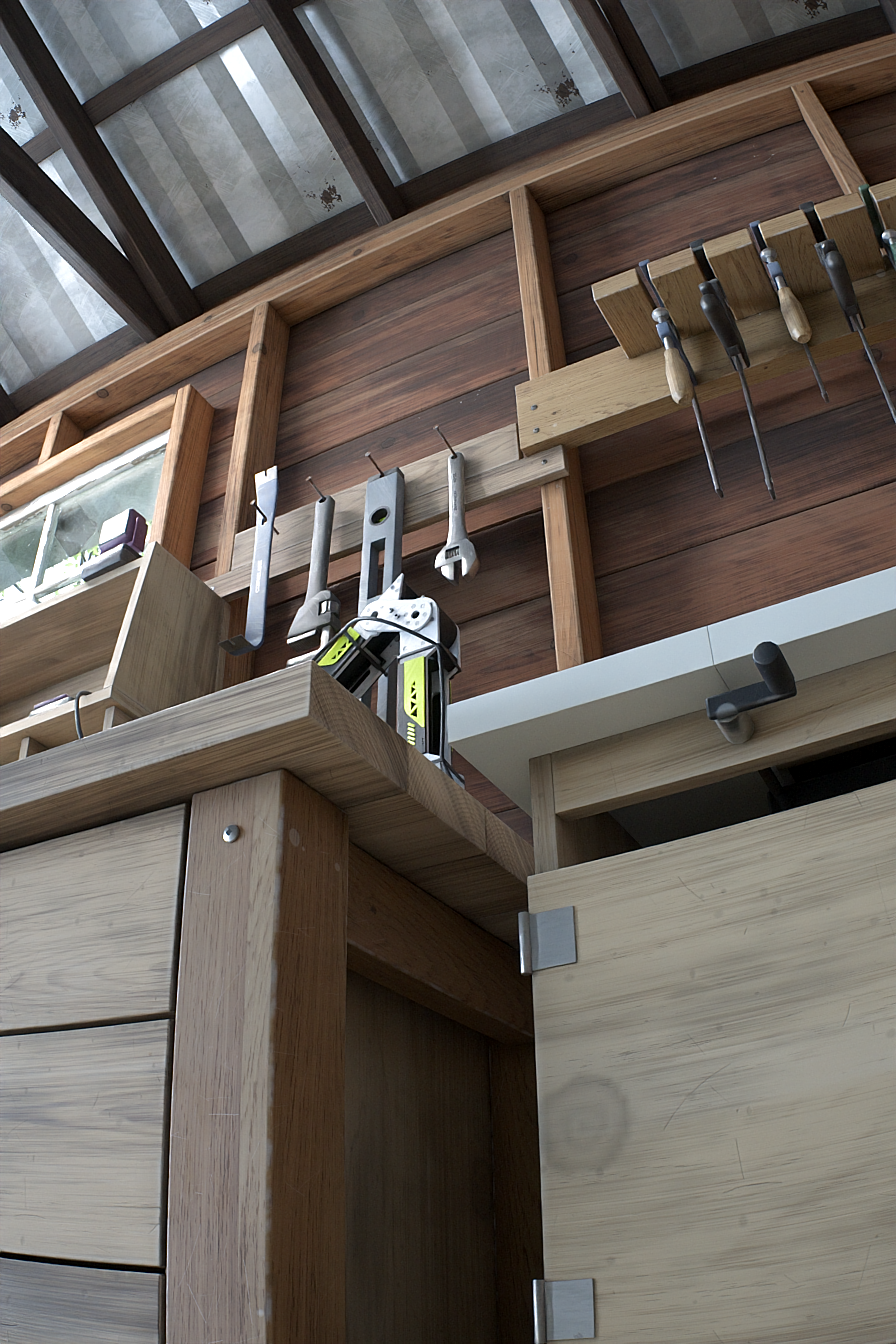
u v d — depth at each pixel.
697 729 0.797
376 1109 0.952
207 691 1.783
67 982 0.831
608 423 1.666
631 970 0.709
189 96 2.395
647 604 1.615
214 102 2.399
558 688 0.811
